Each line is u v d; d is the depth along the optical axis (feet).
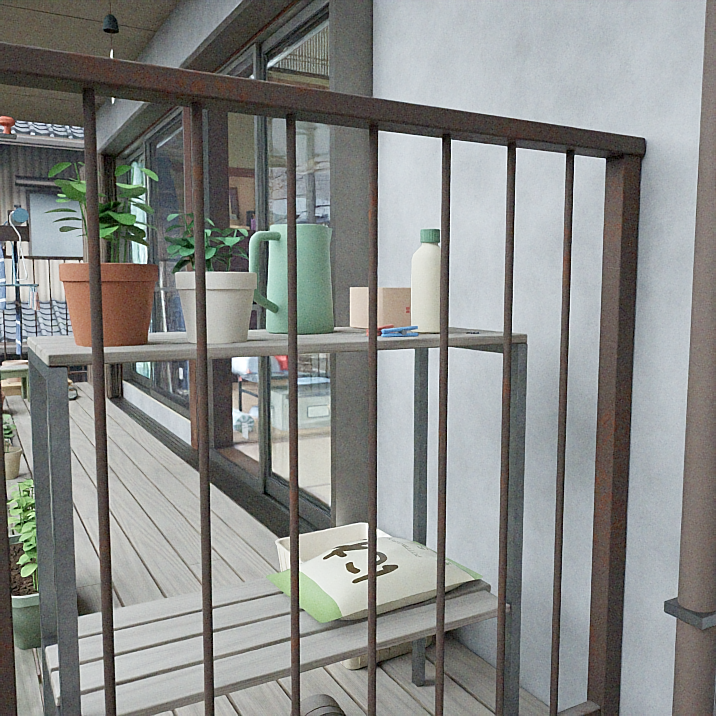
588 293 4.211
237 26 8.411
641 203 3.852
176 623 3.712
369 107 2.970
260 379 9.155
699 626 3.309
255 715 4.544
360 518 6.610
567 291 3.709
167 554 7.259
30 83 2.452
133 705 2.987
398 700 4.708
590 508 4.278
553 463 4.534
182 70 2.589
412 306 3.803
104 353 2.772
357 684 4.896
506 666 4.008
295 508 3.047
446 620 3.748
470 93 5.091
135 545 7.509
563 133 3.502
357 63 6.184
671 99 3.660
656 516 3.863
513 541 3.908
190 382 11.995
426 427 4.707
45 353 2.746
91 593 6.337
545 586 4.652
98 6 11.726
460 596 4.093
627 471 3.987
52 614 3.663
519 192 4.692
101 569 2.684
